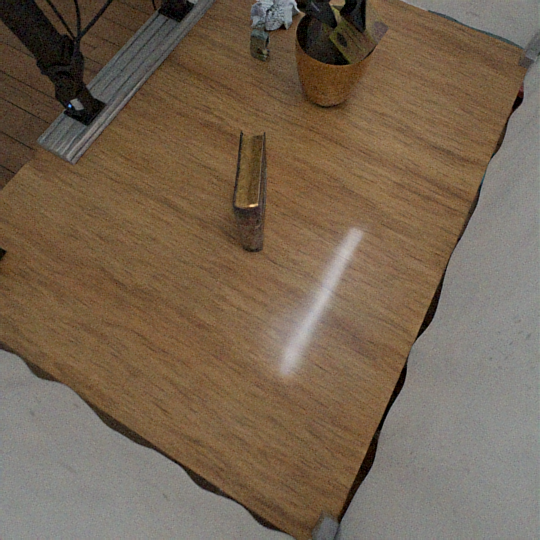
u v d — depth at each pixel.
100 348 0.628
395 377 0.620
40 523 0.300
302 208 0.719
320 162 0.753
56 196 0.720
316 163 0.752
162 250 0.687
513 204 0.545
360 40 0.619
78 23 0.615
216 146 0.762
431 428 0.441
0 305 0.649
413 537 0.371
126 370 0.617
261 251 0.689
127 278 0.669
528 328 0.348
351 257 0.688
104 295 0.658
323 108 0.798
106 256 0.682
